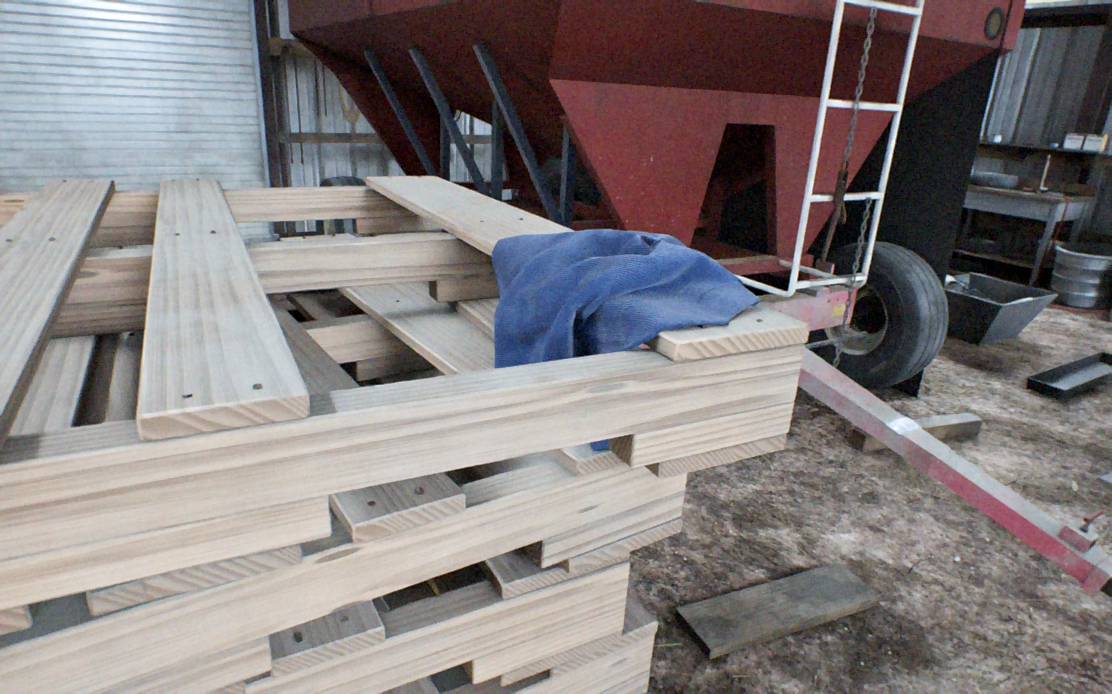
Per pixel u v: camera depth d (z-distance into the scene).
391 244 0.905
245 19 5.653
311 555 0.498
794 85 3.055
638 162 2.836
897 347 3.560
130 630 0.440
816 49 2.780
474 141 7.055
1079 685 1.936
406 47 3.753
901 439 2.623
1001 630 2.128
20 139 5.158
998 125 7.173
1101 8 6.130
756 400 0.604
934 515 2.719
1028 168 6.997
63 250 0.710
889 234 3.801
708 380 0.569
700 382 0.566
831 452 3.174
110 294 0.778
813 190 3.432
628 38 2.381
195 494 0.408
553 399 0.504
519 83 3.443
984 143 6.939
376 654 0.591
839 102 2.583
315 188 1.311
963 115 3.362
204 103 5.692
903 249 3.650
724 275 0.643
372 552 0.524
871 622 2.134
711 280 0.644
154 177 5.672
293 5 4.683
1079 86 6.527
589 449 0.630
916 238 3.673
